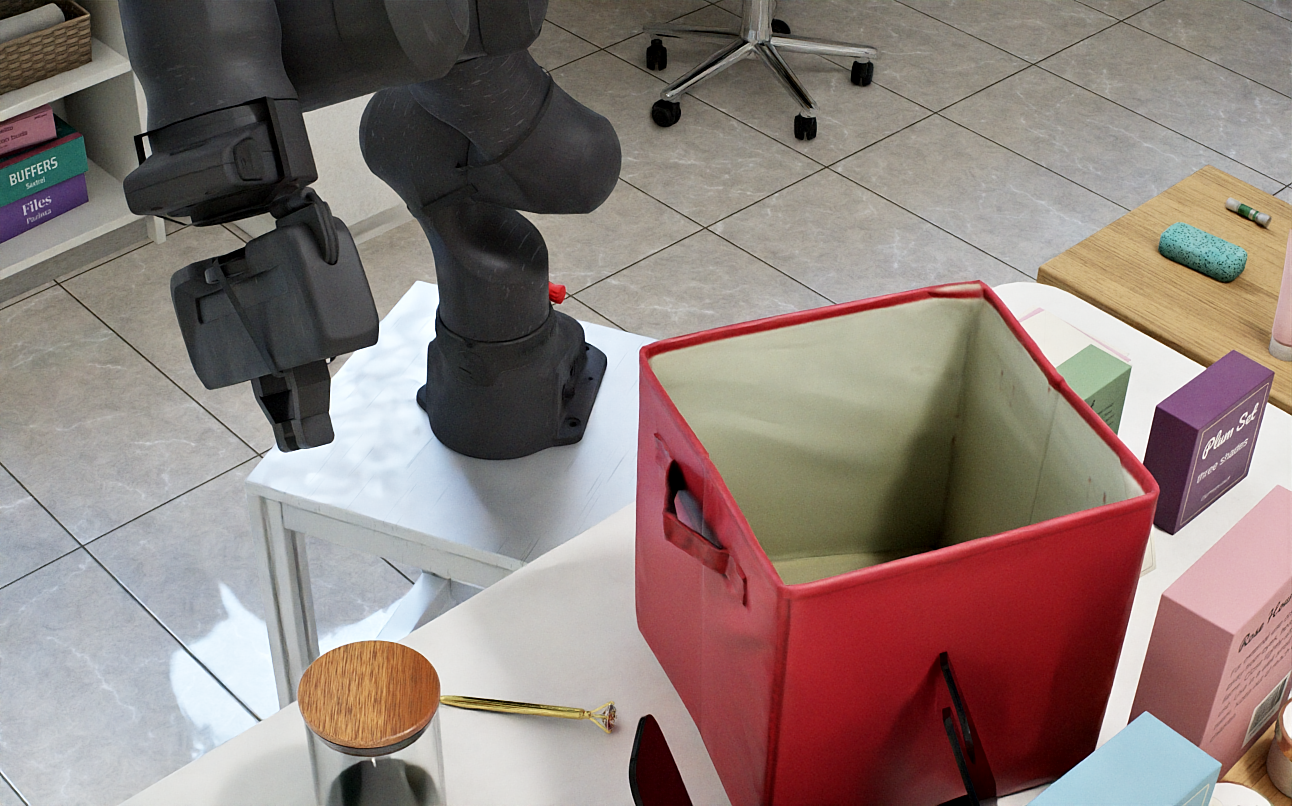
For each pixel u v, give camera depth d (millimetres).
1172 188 2155
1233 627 1200
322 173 3127
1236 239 2077
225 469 2878
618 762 1473
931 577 1258
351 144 3141
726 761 1422
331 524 1985
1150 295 1989
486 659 1555
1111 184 3559
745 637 1305
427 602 2473
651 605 1523
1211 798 1270
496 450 2023
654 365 1422
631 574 1636
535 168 1802
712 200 3480
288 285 1038
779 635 1247
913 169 3580
